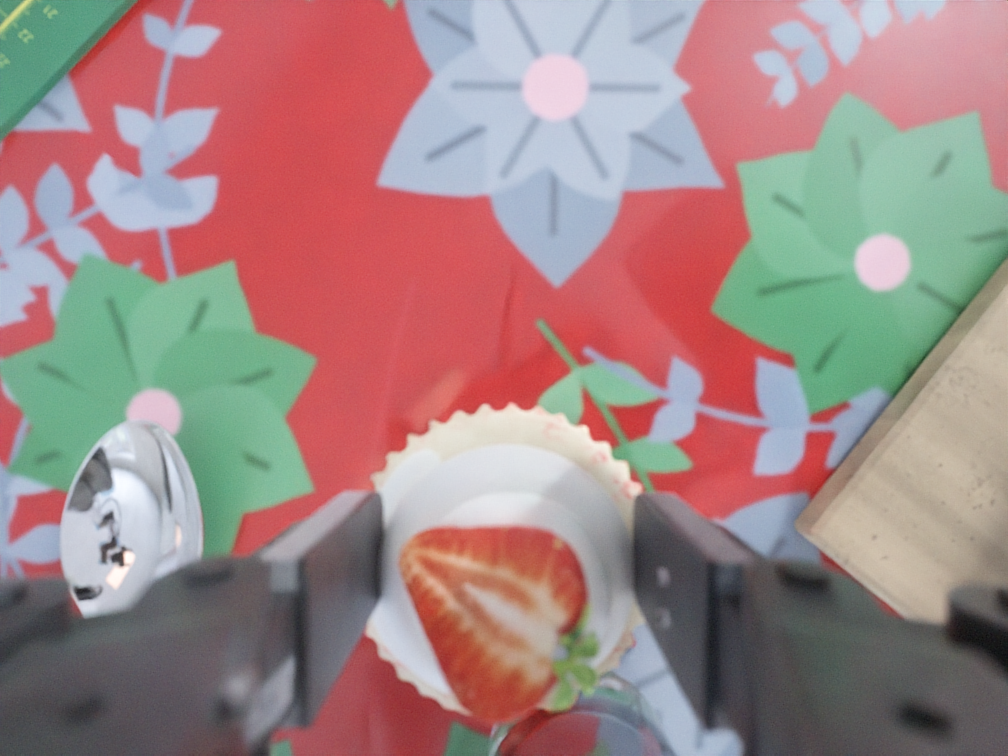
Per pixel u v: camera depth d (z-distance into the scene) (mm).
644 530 91
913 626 55
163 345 147
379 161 147
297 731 147
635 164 147
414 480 105
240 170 147
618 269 147
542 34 147
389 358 147
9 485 147
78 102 147
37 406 147
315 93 147
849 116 147
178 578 55
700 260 147
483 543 82
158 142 147
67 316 147
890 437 137
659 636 82
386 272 147
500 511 89
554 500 95
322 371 147
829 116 147
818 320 147
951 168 147
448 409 147
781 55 147
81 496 136
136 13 147
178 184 147
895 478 137
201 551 136
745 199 147
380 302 147
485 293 147
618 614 97
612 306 147
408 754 147
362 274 147
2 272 147
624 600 97
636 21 147
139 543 146
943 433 137
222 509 147
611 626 97
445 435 108
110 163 147
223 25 147
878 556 137
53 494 147
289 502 147
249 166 147
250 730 53
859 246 147
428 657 92
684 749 148
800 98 147
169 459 134
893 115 147
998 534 137
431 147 147
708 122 147
